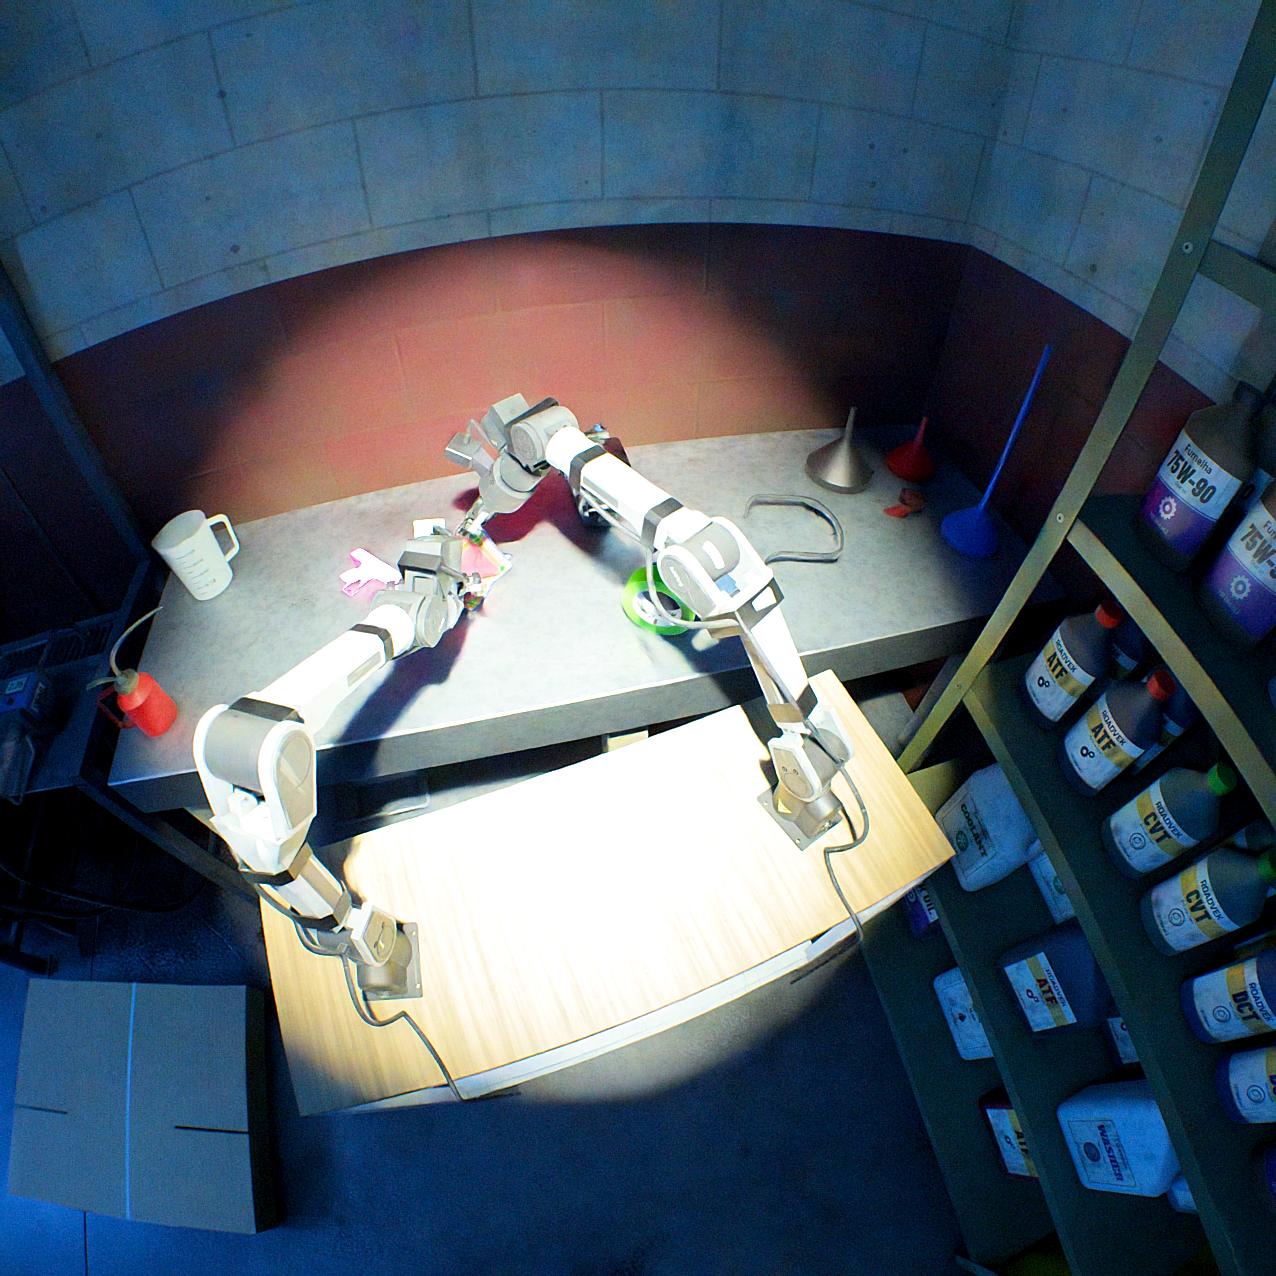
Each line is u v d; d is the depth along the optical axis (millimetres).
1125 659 741
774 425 1385
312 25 539
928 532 1169
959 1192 960
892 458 1291
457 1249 978
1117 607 679
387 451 1187
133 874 1325
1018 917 992
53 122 479
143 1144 943
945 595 1056
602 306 1066
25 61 394
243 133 630
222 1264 851
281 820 401
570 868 766
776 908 732
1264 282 298
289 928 689
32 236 588
